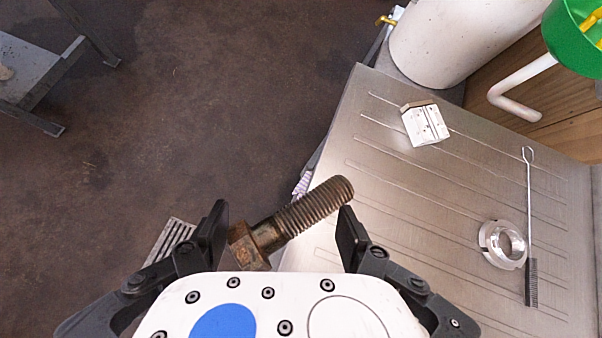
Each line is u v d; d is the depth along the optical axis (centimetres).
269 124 141.3
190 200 122.0
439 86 106.9
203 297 8.0
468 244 43.0
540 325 41.1
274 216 15.6
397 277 11.2
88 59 134.8
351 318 7.6
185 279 8.8
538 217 47.1
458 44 85.2
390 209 42.5
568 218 48.5
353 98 48.4
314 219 15.7
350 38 171.0
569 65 49.2
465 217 44.7
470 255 42.7
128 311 9.2
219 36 153.4
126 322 9.2
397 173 45.1
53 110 123.8
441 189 45.6
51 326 99.0
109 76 133.9
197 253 10.9
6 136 116.7
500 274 42.6
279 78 151.7
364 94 49.1
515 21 73.1
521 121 80.3
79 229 110.5
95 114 126.6
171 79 139.5
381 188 43.7
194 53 146.9
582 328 42.2
